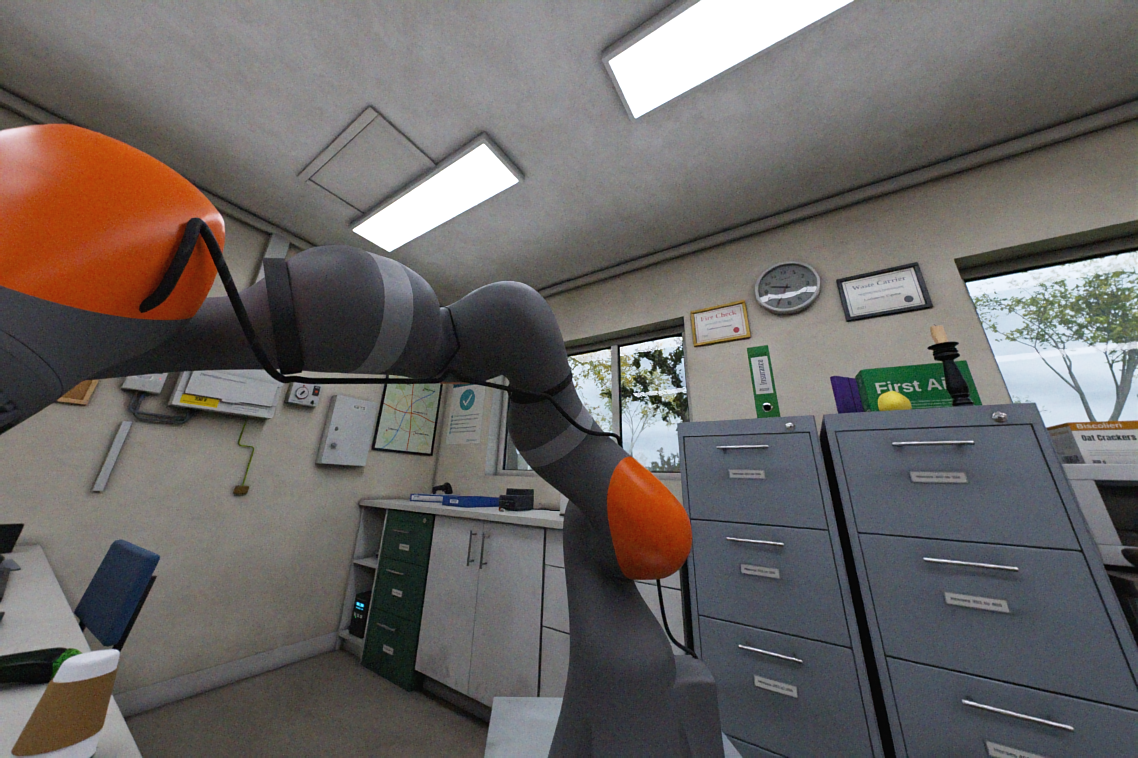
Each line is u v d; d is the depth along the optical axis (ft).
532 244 8.016
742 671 3.778
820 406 5.729
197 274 0.855
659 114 5.121
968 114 4.955
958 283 5.245
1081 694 2.676
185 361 1.038
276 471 7.209
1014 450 3.197
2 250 0.584
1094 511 3.188
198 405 6.179
